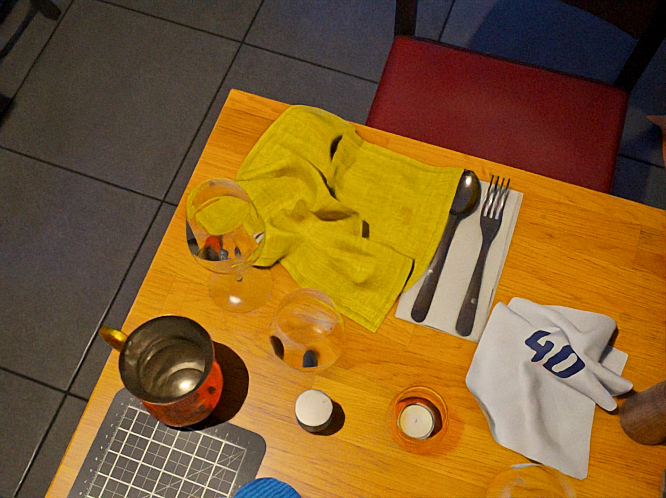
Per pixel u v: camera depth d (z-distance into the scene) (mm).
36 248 1784
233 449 865
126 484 852
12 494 1575
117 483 852
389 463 860
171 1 2054
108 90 1948
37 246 1786
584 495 845
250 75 1962
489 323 903
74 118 1918
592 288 937
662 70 1956
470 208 963
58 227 1804
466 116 1367
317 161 1006
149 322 822
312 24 2021
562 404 878
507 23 2017
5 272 1762
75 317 1719
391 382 895
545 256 954
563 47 1986
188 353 896
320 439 871
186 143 1887
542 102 1372
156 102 1933
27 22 2032
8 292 1743
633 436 855
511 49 1985
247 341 915
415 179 994
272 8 2042
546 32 2005
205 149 1016
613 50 1981
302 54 1985
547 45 1989
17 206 1826
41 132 1903
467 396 888
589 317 903
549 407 868
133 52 1992
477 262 935
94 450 866
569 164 1325
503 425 871
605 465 857
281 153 1011
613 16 1322
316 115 1014
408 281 937
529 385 848
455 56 1416
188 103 1931
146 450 866
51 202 1829
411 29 1442
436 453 864
